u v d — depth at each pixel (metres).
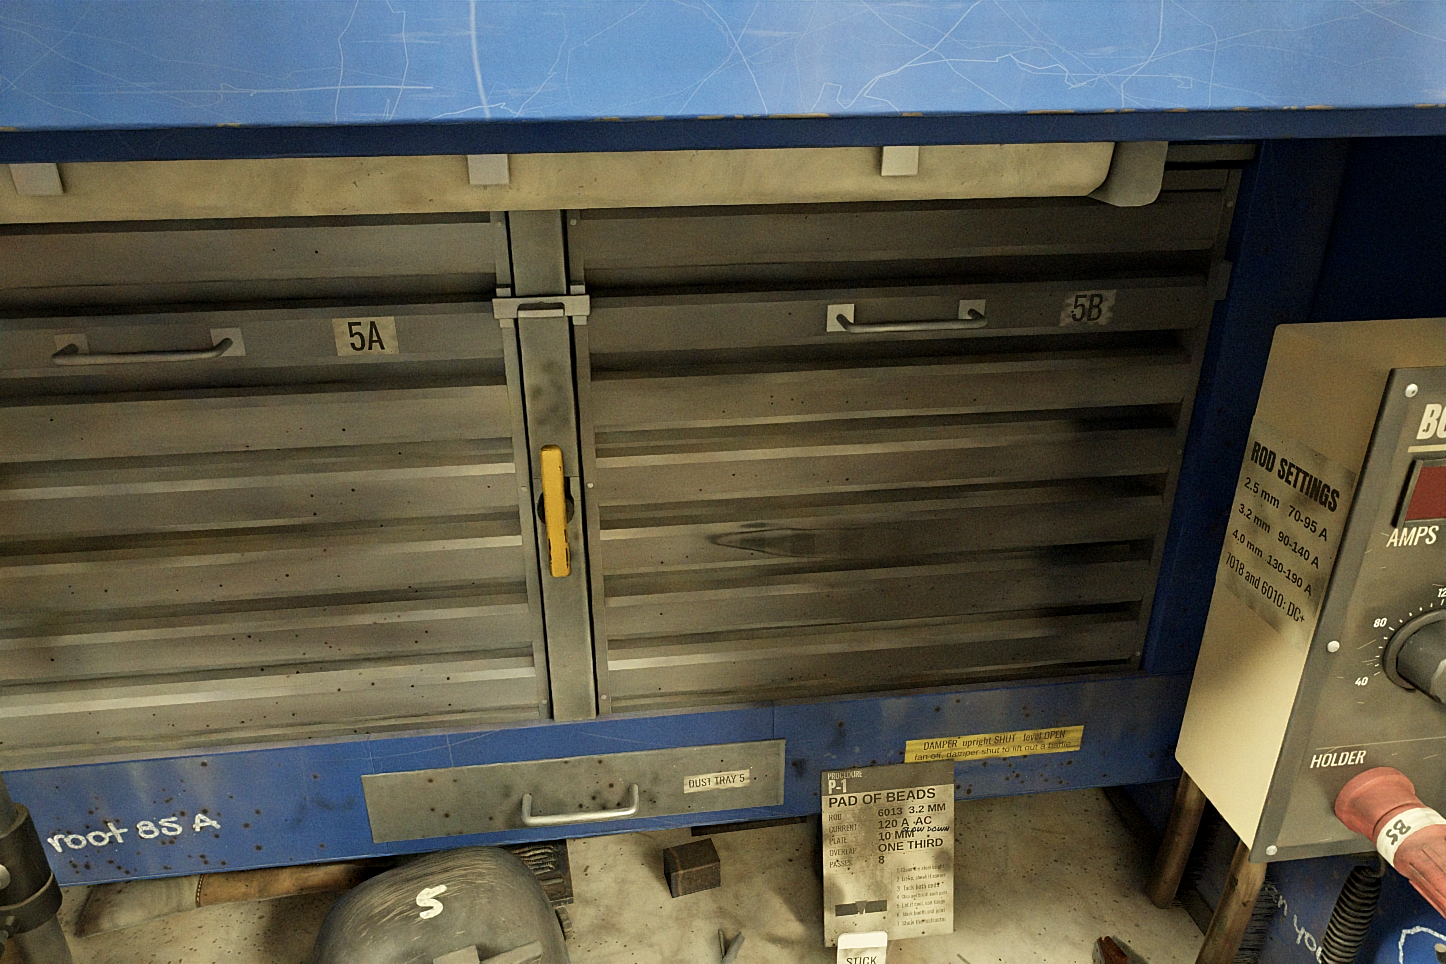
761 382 0.888
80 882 1.002
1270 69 0.263
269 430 0.850
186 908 1.130
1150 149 0.474
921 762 1.071
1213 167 0.868
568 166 0.450
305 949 1.098
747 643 1.017
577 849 1.231
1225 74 0.262
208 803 0.981
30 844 0.827
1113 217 0.869
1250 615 0.593
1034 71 0.256
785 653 1.015
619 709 1.016
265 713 0.965
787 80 0.249
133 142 0.328
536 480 0.886
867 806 1.072
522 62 0.240
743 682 1.022
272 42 0.232
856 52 0.249
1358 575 0.519
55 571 0.879
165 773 0.960
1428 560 0.521
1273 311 0.904
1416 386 0.475
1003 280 0.886
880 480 0.944
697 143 0.350
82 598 0.892
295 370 0.872
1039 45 0.254
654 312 0.849
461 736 0.985
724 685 1.020
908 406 0.918
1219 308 0.910
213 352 0.782
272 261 0.794
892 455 0.935
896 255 0.858
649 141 0.348
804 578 0.992
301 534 0.936
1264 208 0.862
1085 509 0.987
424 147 0.340
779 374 0.891
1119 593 1.035
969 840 1.240
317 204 0.450
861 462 0.934
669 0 0.239
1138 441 0.962
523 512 0.911
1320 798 0.585
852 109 0.254
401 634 0.948
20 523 0.856
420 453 0.918
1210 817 1.060
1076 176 0.484
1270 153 0.842
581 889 1.173
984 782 1.098
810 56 0.248
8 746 0.946
